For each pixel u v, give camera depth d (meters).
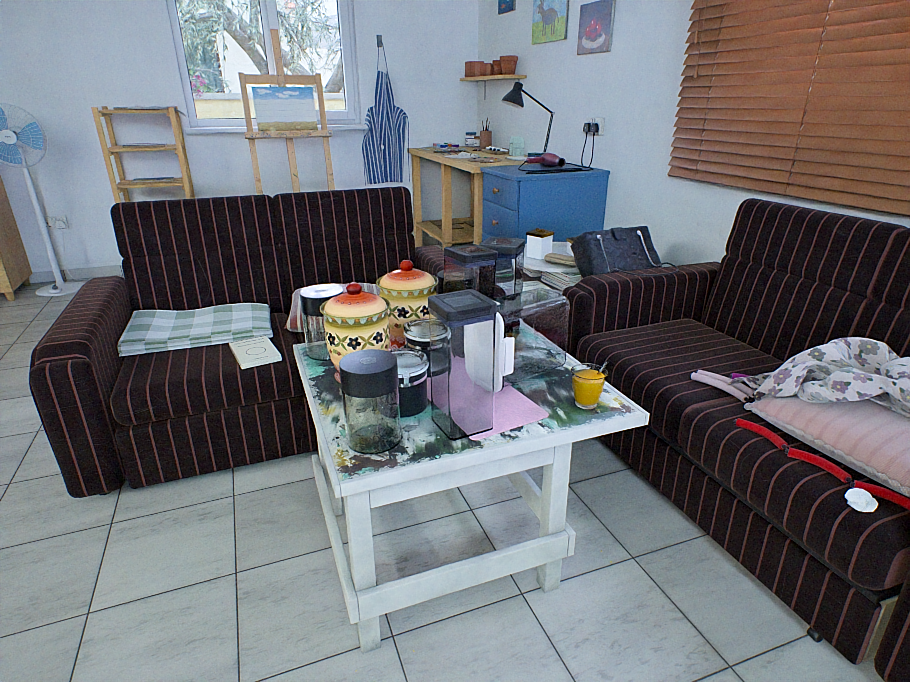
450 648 1.336
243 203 2.277
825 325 1.805
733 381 1.636
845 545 1.198
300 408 1.922
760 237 2.019
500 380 1.377
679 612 1.425
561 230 3.140
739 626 1.389
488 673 1.279
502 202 3.129
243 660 1.314
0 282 3.519
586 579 1.520
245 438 1.891
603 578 1.523
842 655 1.321
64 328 1.776
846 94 1.823
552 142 3.615
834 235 1.781
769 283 1.985
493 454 1.210
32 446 2.123
